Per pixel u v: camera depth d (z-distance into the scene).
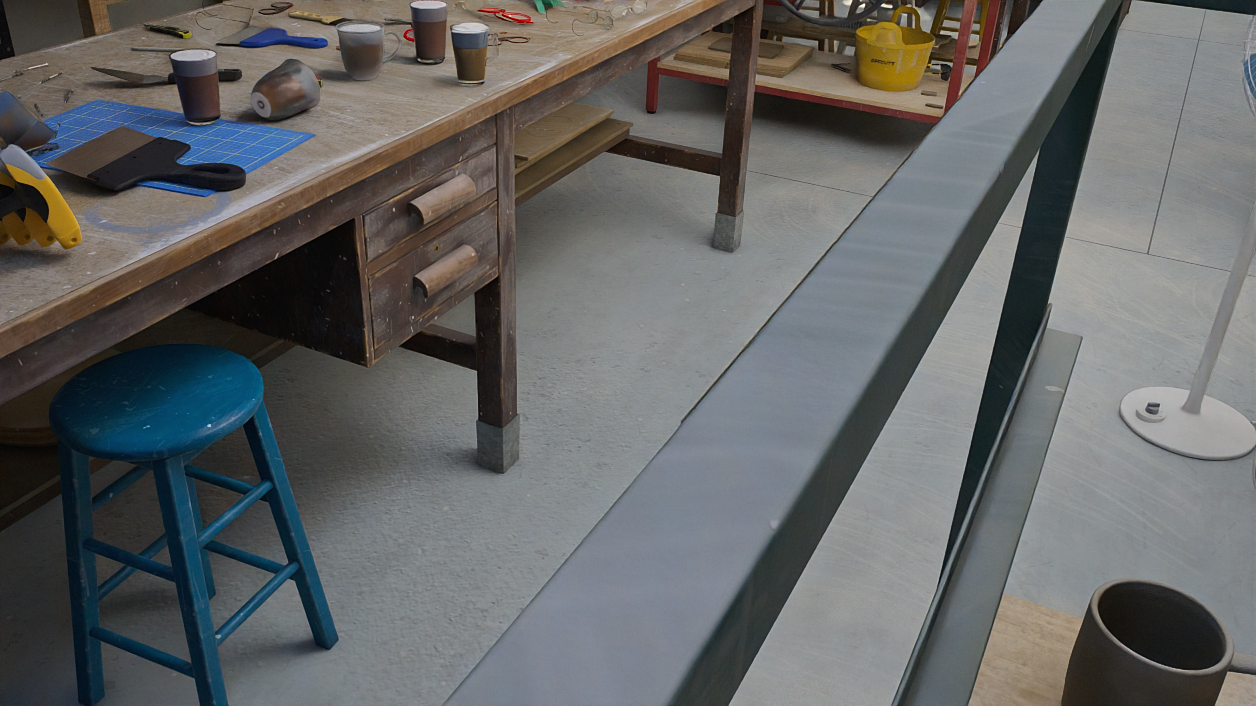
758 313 3.348
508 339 2.464
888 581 2.333
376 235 1.934
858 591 2.304
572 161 3.409
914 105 4.436
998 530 0.550
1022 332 0.720
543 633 0.145
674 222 3.916
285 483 1.913
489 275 2.321
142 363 1.817
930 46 4.521
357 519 2.447
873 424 0.219
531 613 0.149
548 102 2.355
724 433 0.187
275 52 2.333
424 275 2.074
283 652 2.101
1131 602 0.724
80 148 1.717
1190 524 2.536
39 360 1.382
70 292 1.388
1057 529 2.504
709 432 0.187
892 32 4.743
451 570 2.315
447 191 2.057
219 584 2.254
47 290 1.387
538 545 2.393
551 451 2.695
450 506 2.498
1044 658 0.776
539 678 0.139
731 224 3.669
